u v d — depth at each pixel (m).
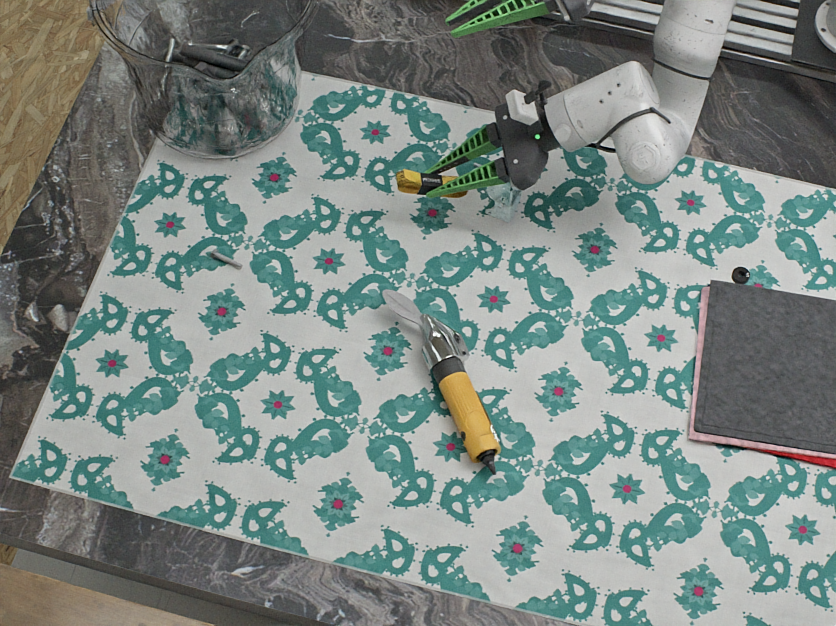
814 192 2.314
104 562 2.007
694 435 2.095
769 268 2.245
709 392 2.124
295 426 2.110
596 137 2.080
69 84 3.338
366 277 2.230
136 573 2.007
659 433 2.110
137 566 2.005
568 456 2.091
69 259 2.241
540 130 2.091
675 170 2.330
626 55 2.443
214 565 2.008
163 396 2.130
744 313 2.188
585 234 2.271
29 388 2.135
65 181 2.311
